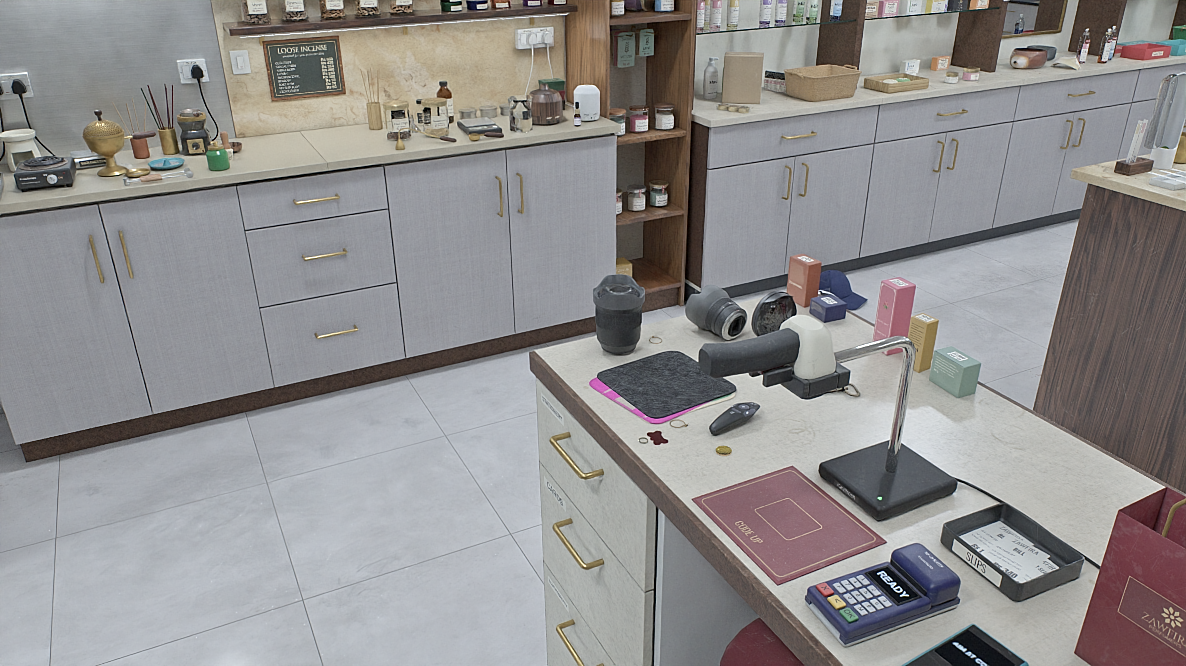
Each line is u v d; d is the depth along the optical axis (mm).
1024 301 4101
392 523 2700
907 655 1019
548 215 3453
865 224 4283
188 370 3060
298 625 2328
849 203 4182
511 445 3074
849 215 4212
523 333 3696
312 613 2366
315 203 3031
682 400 1521
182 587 2459
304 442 3102
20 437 2900
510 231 3406
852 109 3967
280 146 3164
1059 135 4663
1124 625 954
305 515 2739
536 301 3582
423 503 2787
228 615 2362
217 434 3153
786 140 3869
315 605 2393
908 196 4339
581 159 3422
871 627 1031
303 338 3201
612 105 3914
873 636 1040
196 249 2916
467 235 3332
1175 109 2719
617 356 1677
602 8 3371
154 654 2243
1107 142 4864
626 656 1569
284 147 3151
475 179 3258
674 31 3659
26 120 2968
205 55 3130
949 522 1185
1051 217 4994
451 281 3377
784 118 3818
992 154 4490
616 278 1688
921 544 1121
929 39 4578
